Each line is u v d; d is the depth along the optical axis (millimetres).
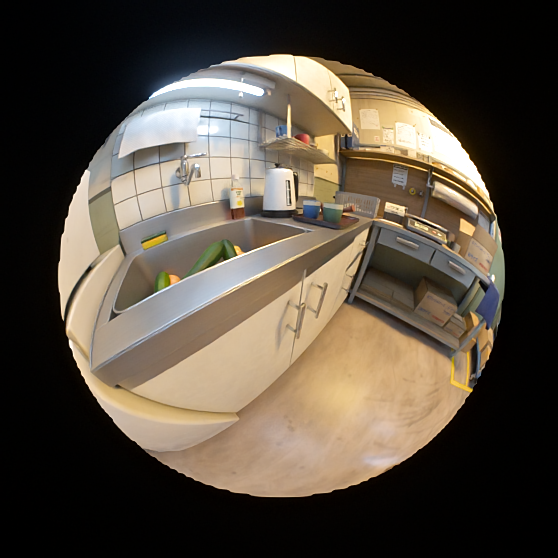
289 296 280
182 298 131
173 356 120
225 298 142
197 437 198
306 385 621
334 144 833
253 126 384
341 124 415
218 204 476
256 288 175
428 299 686
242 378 291
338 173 1079
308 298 372
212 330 158
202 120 238
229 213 532
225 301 144
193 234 393
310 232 343
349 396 530
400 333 831
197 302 127
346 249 478
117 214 208
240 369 261
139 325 90
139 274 261
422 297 733
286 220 480
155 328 90
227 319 171
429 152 371
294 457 260
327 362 736
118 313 96
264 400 547
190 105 153
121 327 80
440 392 270
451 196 392
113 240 229
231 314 159
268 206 513
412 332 808
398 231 636
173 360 121
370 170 911
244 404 438
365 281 1087
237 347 217
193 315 118
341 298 910
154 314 106
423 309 737
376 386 541
